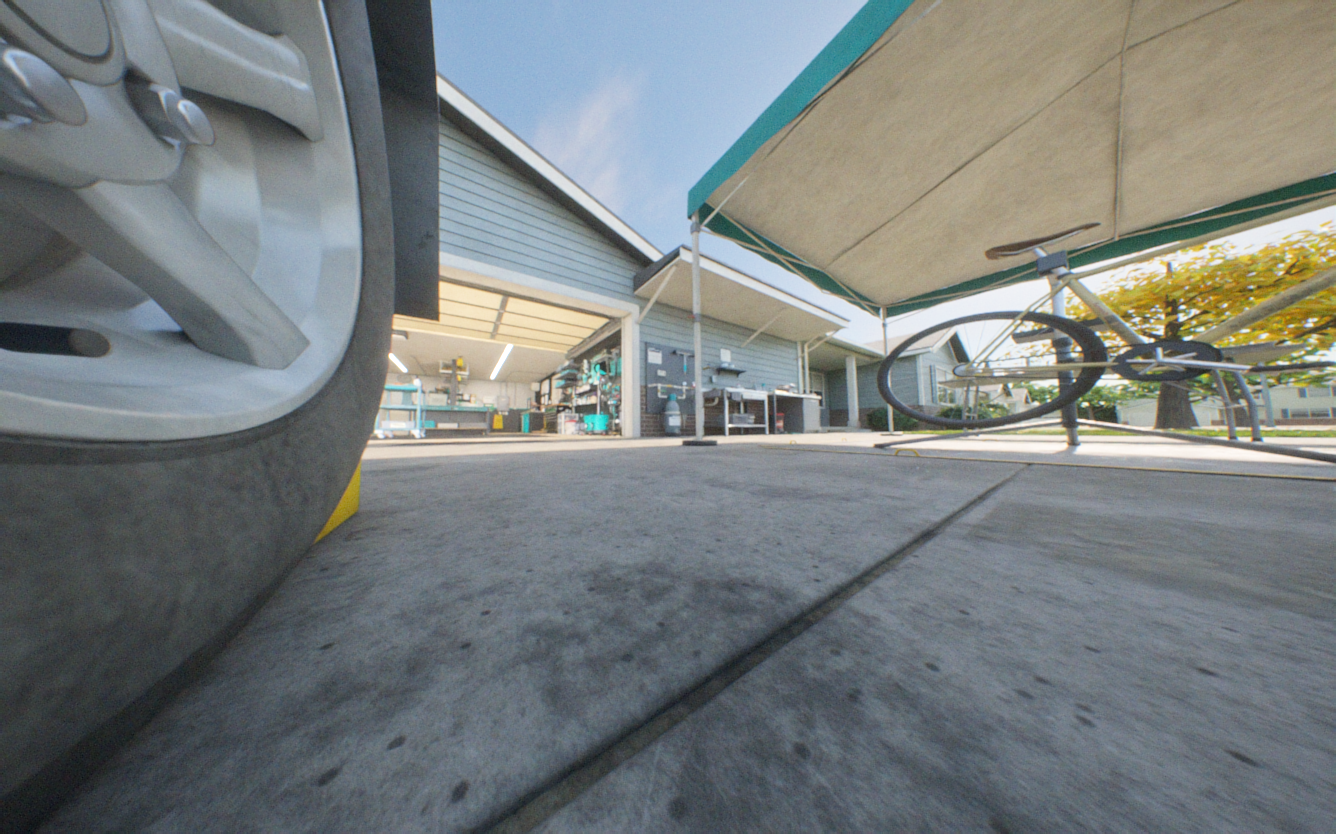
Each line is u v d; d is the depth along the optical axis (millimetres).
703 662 117
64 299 128
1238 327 842
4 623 50
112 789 76
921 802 73
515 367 8100
